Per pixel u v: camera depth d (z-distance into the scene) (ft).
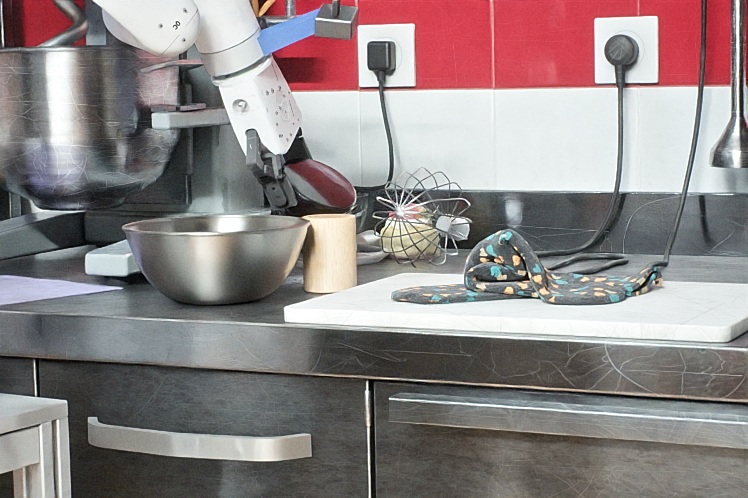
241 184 8.088
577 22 7.843
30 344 6.437
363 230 8.326
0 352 6.498
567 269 7.284
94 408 6.426
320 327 5.924
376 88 8.294
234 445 6.021
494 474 5.777
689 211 7.649
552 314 5.715
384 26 8.210
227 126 7.978
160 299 6.661
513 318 5.666
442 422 5.743
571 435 5.649
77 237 8.176
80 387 6.443
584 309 5.809
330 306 6.011
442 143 8.178
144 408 6.333
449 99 8.141
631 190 7.815
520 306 5.909
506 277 6.093
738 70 7.325
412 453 5.897
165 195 8.049
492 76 8.044
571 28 7.858
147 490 6.364
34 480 5.850
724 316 5.592
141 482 6.371
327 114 8.415
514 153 8.033
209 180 7.988
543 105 7.951
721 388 5.357
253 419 6.145
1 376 6.590
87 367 6.421
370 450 5.968
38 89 7.156
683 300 5.963
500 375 5.661
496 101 8.046
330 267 6.686
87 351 6.333
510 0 7.966
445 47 8.124
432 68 8.162
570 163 7.924
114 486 6.423
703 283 6.377
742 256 7.571
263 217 6.859
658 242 7.722
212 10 6.677
